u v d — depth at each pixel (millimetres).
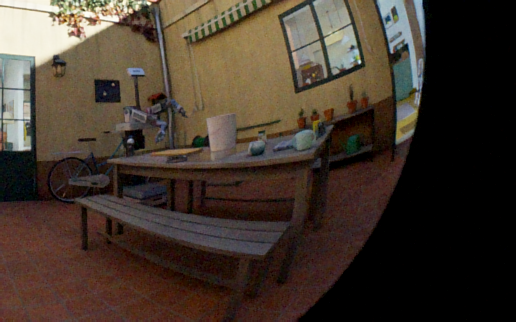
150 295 793
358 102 1292
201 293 669
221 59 3648
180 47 4607
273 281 459
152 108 3034
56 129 3694
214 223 863
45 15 4258
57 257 1421
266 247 455
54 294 903
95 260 1346
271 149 995
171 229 940
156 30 5114
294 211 586
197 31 4045
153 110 3003
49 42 4124
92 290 936
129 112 2918
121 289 912
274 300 306
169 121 4392
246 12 3085
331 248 337
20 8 4129
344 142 1369
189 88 4265
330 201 829
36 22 4154
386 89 859
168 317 552
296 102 2247
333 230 475
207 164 1154
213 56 3818
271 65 2729
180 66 4556
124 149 3068
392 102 715
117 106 4198
